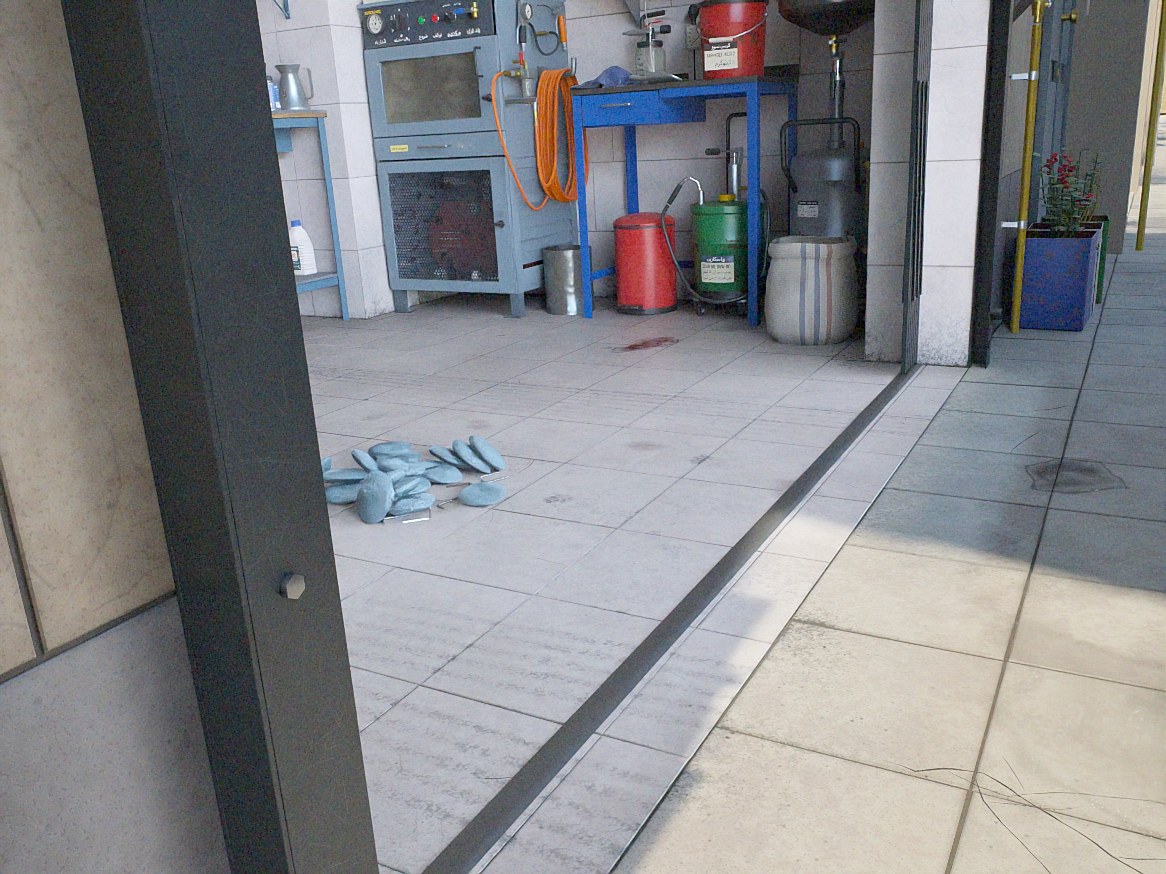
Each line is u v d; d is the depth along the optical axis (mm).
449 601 1589
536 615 1526
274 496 483
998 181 2670
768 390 2728
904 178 2788
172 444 462
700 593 1559
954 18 2614
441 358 3357
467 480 2146
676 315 3884
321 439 2508
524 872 996
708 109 3929
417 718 1272
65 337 431
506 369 3148
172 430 459
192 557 480
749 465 2140
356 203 4068
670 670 1351
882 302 2915
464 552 1774
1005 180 3169
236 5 435
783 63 3740
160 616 489
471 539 1829
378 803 1113
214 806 531
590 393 2801
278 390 479
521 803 1094
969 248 2758
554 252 3958
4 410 411
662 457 2224
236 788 519
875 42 2723
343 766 547
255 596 478
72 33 417
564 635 1461
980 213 2731
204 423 447
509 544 1798
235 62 438
